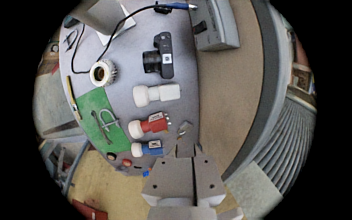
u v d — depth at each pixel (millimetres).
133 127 240
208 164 110
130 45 187
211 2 57
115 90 229
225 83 169
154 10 148
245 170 363
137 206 253
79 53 133
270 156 386
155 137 338
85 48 136
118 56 191
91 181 317
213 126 259
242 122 140
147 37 189
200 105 325
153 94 217
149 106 279
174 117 319
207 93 256
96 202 171
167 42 159
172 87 217
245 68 106
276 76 55
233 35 83
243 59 102
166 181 87
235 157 162
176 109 307
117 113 260
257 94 96
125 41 177
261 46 60
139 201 288
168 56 174
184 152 427
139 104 210
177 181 86
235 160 160
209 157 126
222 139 217
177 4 80
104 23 85
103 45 159
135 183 409
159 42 157
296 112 575
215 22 78
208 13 78
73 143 950
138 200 294
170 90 219
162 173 102
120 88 232
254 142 108
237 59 115
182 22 186
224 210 181
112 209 179
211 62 193
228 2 51
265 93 80
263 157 430
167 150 388
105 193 274
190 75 268
